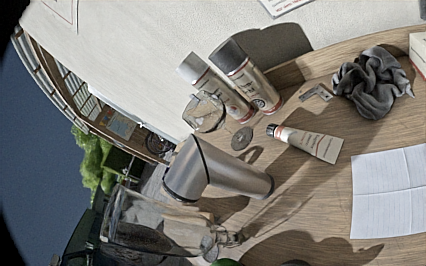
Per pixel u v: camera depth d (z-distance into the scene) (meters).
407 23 0.102
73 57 0.310
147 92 0.556
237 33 0.282
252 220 0.231
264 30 0.264
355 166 0.166
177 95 0.548
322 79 0.287
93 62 0.369
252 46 0.310
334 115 0.229
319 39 0.247
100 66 0.398
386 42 0.151
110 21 0.215
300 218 0.182
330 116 0.234
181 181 0.137
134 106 0.701
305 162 0.227
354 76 0.201
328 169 0.194
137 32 0.275
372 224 0.110
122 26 0.244
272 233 0.195
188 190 0.139
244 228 0.231
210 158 0.151
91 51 0.308
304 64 0.278
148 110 0.715
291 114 0.301
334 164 0.191
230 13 0.236
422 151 0.095
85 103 1.755
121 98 0.639
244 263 0.187
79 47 0.269
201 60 0.271
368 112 0.169
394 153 0.129
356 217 0.130
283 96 0.348
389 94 0.137
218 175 0.159
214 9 0.228
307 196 0.194
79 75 0.448
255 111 0.393
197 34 0.293
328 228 0.148
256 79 0.270
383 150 0.144
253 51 0.323
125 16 0.215
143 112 0.751
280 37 0.272
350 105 0.214
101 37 0.261
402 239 0.069
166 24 0.262
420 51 0.088
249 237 0.214
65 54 0.273
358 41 0.183
